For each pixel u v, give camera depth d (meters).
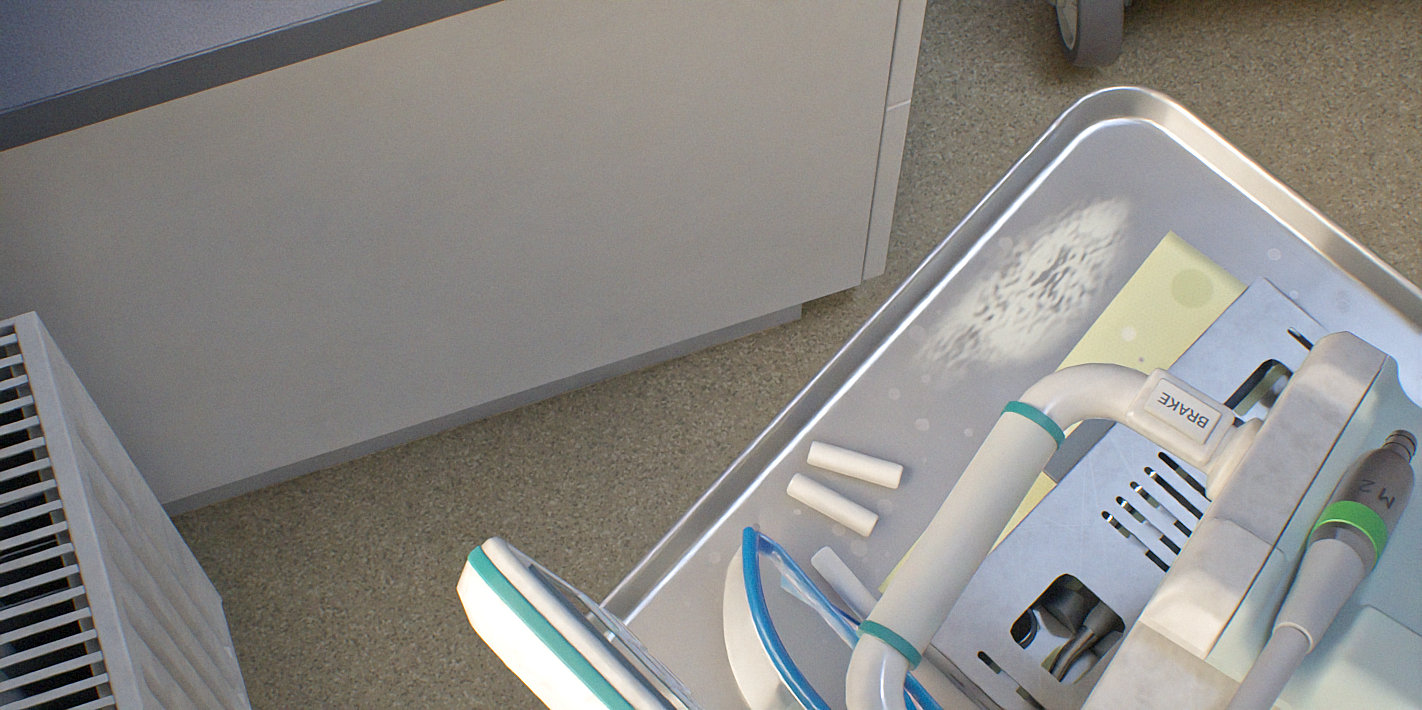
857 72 1.681
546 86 1.560
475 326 1.861
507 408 2.062
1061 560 1.103
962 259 1.175
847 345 1.146
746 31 1.578
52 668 1.309
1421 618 0.863
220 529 2.038
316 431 1.946
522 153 1.632
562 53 1.528
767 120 1.703
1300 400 0.926
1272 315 1.136
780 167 1.778
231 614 2.017
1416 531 0.894
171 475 1.934
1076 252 1.175
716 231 1.844
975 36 2.163
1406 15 2.167
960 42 2.162
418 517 2.040
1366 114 2.139
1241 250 1.175
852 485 1.143
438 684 1.999
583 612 0.761
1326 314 1.166
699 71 1.607
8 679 1.371
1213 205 1.182
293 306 1.730
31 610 1.319
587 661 0.720
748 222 1.848
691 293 1.936
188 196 1.541
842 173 1.822
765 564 1.132
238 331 1.738
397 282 1.749
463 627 2.013
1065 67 2.154
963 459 1.146
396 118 1.536
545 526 2.037
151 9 1.343
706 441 2.057
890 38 1.651
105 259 1.581
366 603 2.019
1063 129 1.183
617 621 0.857
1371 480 0.877
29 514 1.334
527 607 0.725
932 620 0.922
